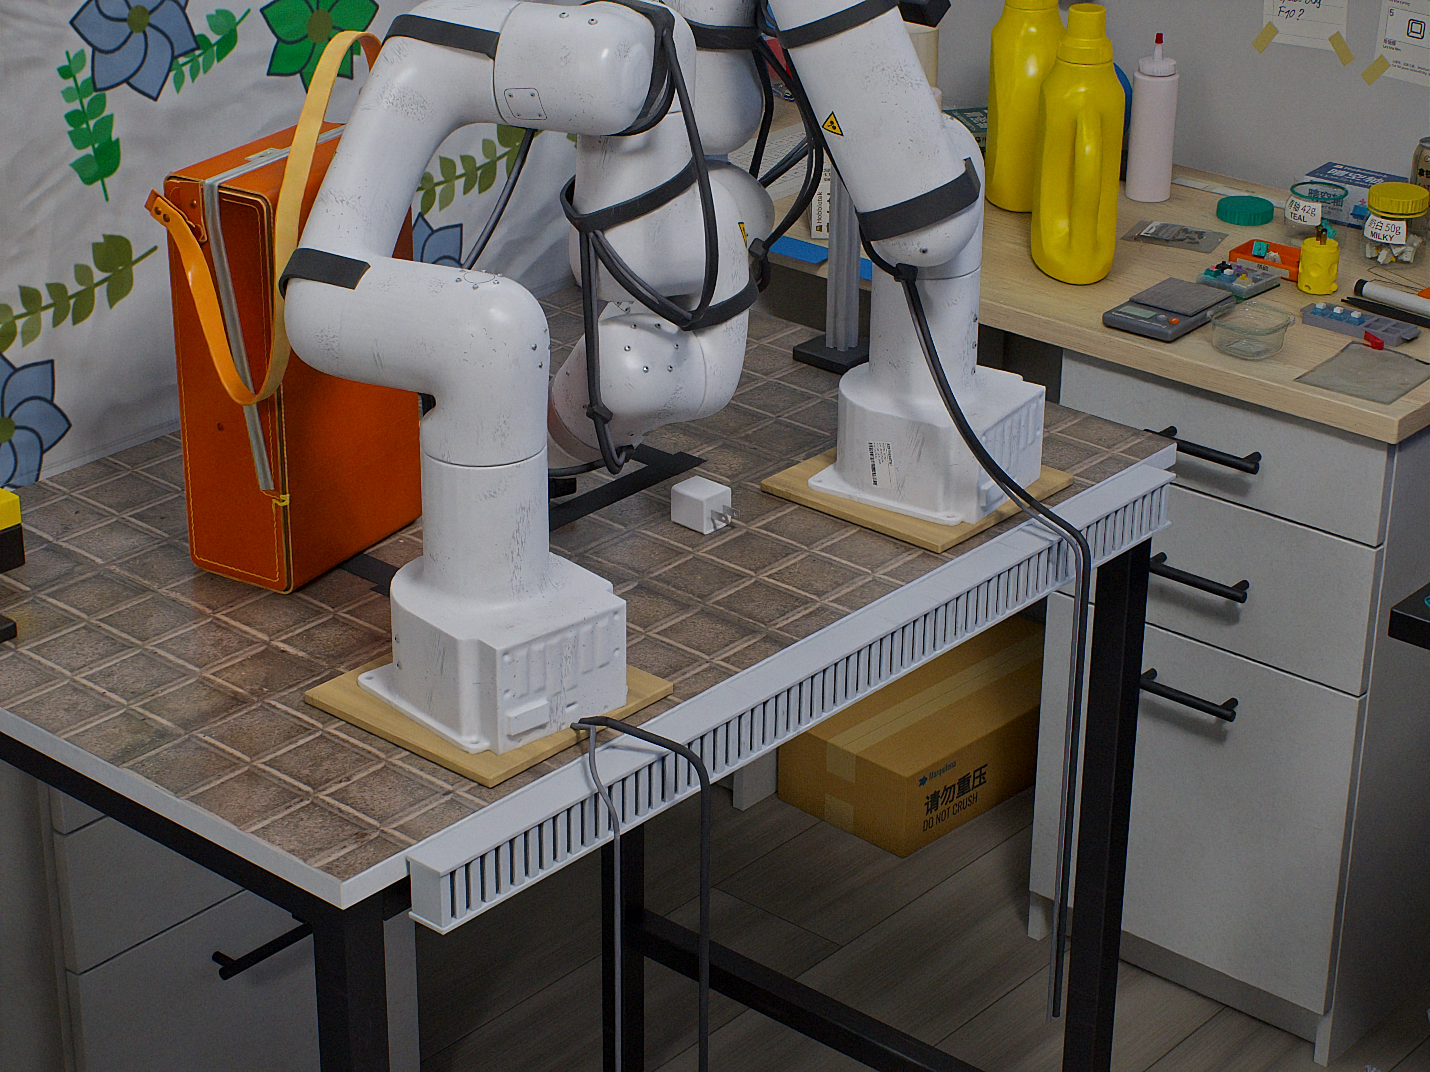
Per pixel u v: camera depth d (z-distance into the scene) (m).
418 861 1.751
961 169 2.019
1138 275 3.083
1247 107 3.389
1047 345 3.687
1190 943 3.115
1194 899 3.092
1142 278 3.074
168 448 2.302
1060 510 2.220
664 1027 3.123
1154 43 3.444
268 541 2.052
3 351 2.182
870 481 2.193
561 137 2.581
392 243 1.891
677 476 2.263
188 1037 2.688
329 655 1.984
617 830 1.812
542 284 2.616
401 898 1.783
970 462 2.149
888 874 3.408
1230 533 2.913
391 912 1.779
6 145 2.132
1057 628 3.098
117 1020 2.612
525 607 1.862
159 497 2.217
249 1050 2.757
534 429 1.827
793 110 3.613
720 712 1.923
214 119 2.274
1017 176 3.233
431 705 1.868
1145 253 3.146
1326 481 2.820
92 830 2.523
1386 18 3.237
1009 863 3.434
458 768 1.836
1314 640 2.887
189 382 2.037
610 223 1.972
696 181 2.022
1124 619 2.375
